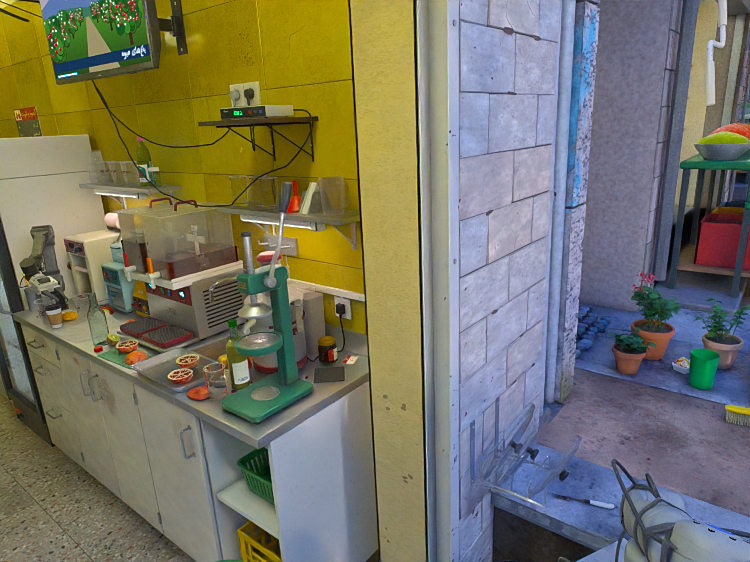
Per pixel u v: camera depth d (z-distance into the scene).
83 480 2.801
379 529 1.817
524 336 1.836
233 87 2.099
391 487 1.720
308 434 1.691
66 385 2.552
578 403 2.311
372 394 1.661
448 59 1.207
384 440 1.682
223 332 2.335
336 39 1.736
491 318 1.602
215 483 1.890
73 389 2.502
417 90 1.278
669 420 2.152
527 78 1.548
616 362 2.553
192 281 2.157
